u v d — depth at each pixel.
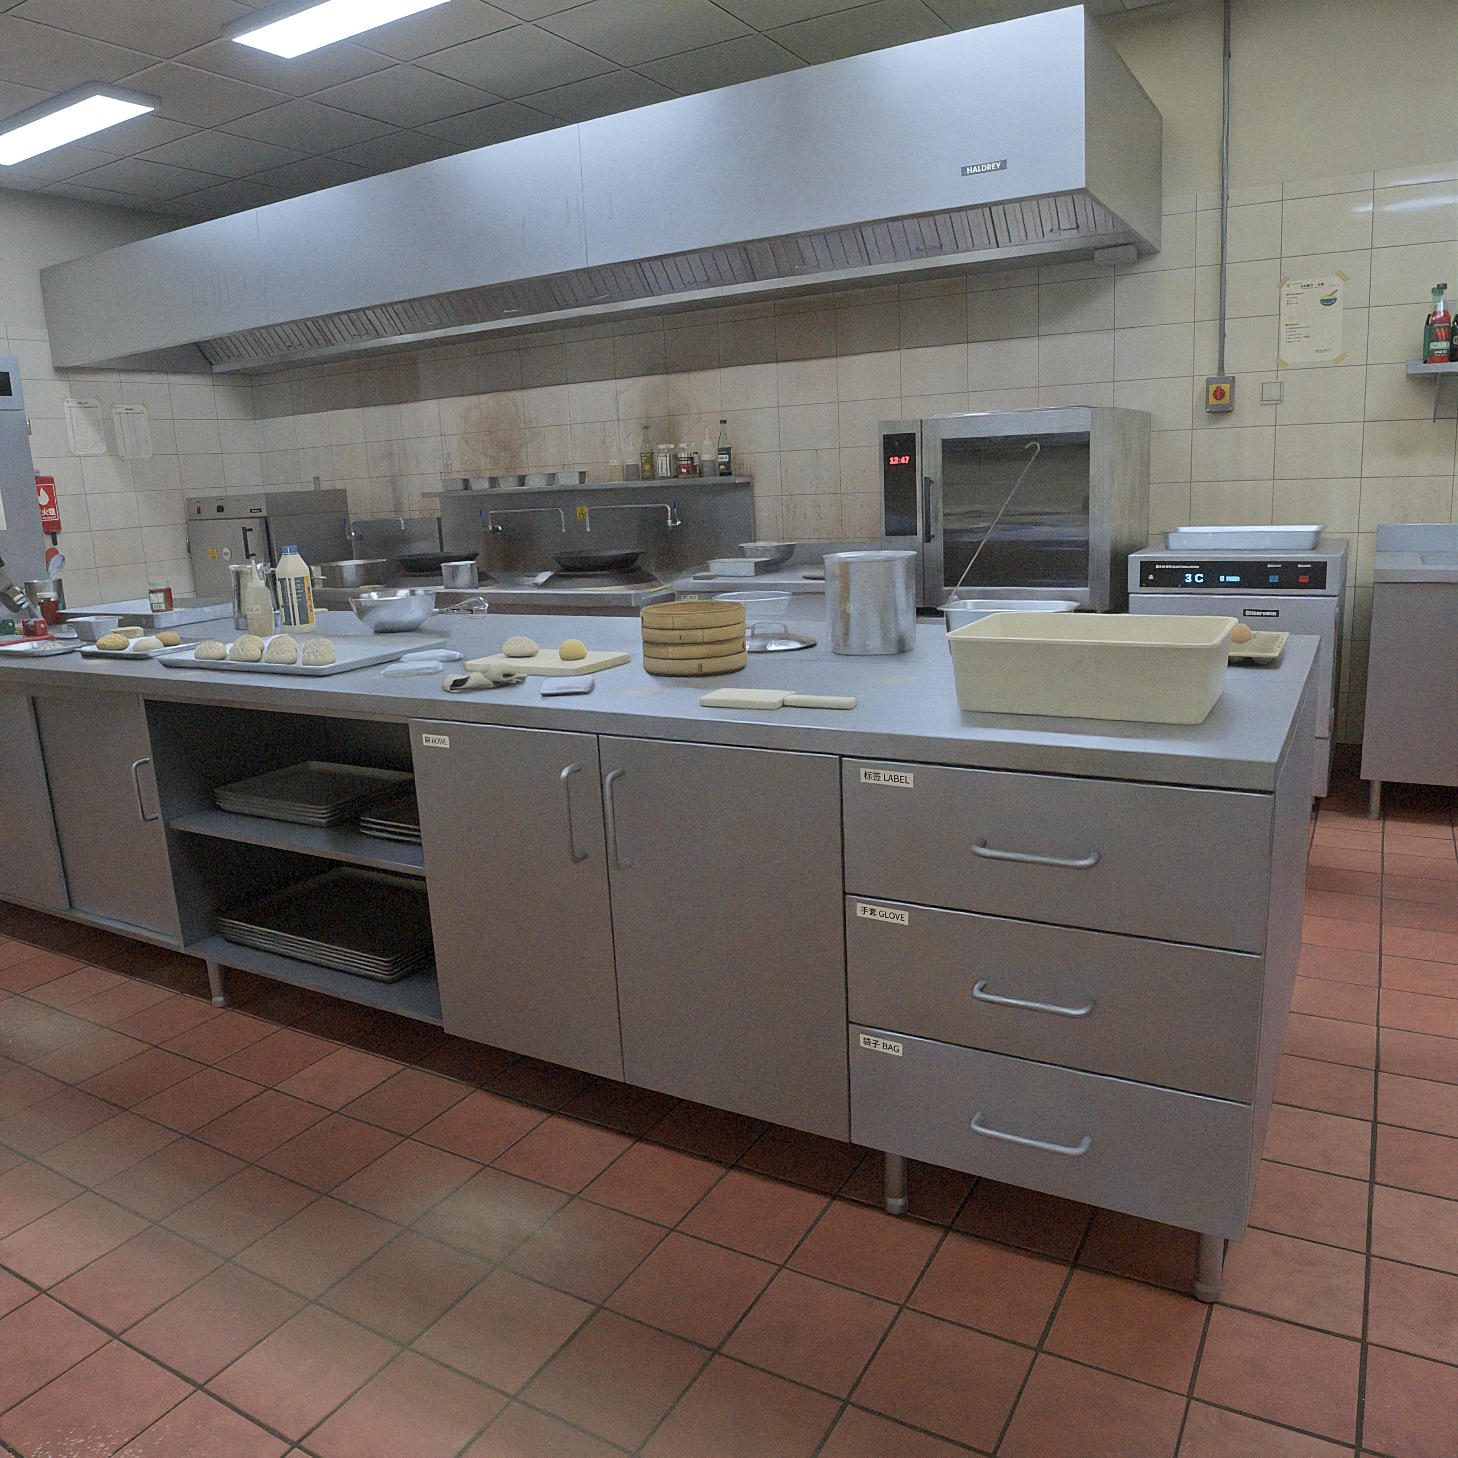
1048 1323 1.627
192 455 6.678
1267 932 1.464
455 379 6.163
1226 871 1.453
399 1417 1.509
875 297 4.902
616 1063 2.064
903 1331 1.628
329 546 6.668
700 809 1.851
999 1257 1.774
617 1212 1.935
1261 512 4.316
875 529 5.127
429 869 2.206
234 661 2.625
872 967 1.750
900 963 1.723
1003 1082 1.677
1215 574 3.713
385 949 2.577
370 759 3.021
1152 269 4.327
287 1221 1.942
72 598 6.105
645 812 1.909
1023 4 4.084
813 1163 2.048
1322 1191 1.878
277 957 2.666
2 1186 2.064
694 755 1.834
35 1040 2.648
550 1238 1.873
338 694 2.234
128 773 2.756
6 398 5.024
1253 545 3.810
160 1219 1.959
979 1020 1.676
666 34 4.237
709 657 2.180
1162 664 1.594
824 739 1.709
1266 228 4.102
